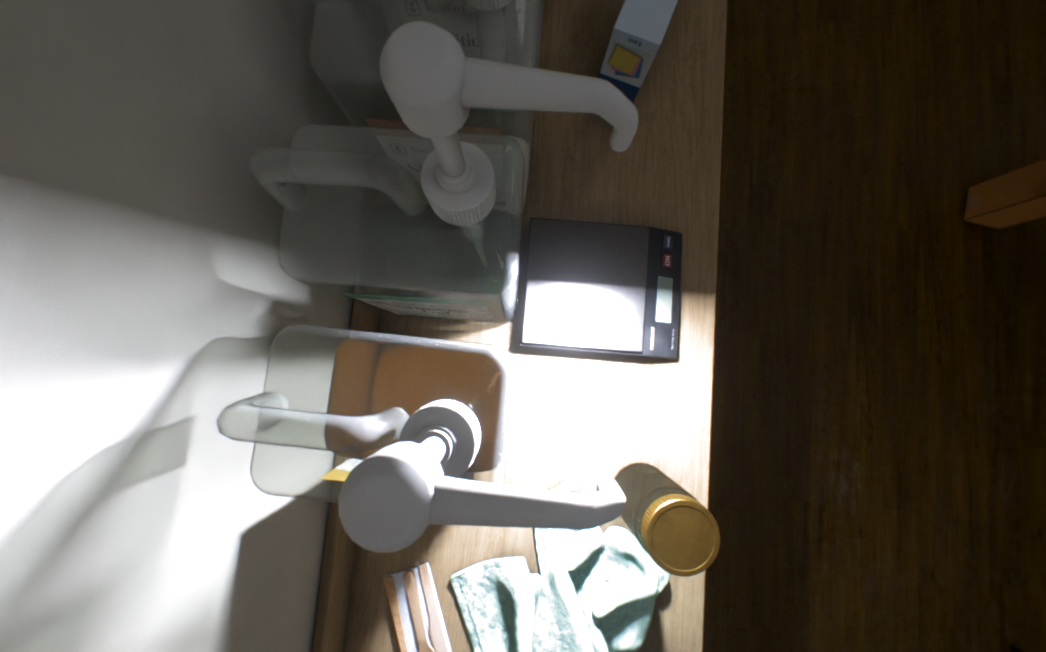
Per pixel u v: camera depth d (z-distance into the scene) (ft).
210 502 0.776
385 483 0.350
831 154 4.672
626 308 1.439
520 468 1.495
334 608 1.320
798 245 4.578
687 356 1.529
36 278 0.467
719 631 4.214
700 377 1.522
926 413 4.406
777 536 4.297
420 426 0.616
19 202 0.446
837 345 4.475
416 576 1.457
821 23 4.818
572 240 1.462
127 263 0.574
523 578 1.387
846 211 4.611
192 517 0.733
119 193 0.554
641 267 1.452
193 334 0.702
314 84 1.020
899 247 4.571
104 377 0.555
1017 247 4.566
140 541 0.631
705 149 1.602
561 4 1.660
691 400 1.515
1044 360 4.452
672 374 1.524
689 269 1.559
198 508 0.746
